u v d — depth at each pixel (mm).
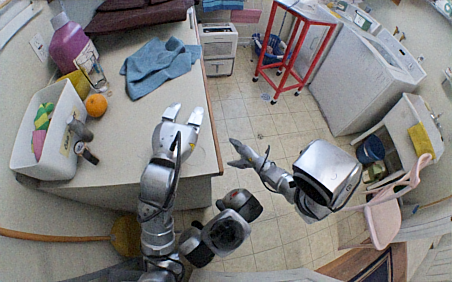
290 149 1419
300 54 1733
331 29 951
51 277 210
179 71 511
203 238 419
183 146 284
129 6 548
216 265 974
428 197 733
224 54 1465
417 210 758
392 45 883
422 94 787
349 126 1287
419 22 505
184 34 635
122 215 826
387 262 865
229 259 999
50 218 328
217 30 1277
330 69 1346
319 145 183
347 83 1178
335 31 1115
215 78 1758
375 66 835
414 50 725
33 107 290
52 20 257
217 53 1444
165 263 247
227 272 932
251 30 1900
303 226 1119
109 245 639
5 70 157
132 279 502
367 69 921
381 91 843
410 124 722
